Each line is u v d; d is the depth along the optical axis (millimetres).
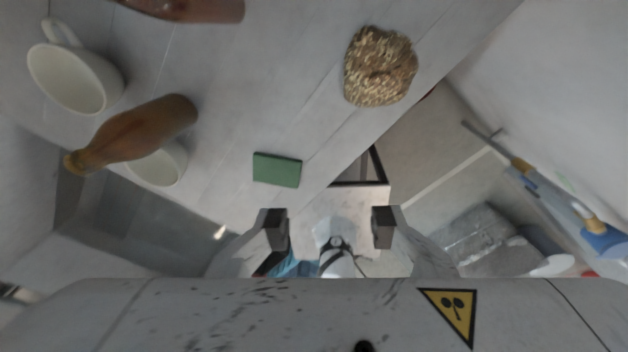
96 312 67
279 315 63
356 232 836
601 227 672
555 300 62
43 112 397
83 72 346
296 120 389
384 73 303
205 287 72
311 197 496
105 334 62
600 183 619
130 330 63
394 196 1572
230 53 332
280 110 381
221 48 328
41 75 308
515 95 614
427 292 66
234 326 62
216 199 509
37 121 409
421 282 70
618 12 242
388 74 302
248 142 420
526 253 1357
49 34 279
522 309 61
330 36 315
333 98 366
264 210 115
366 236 858
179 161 388
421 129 1271
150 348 59
